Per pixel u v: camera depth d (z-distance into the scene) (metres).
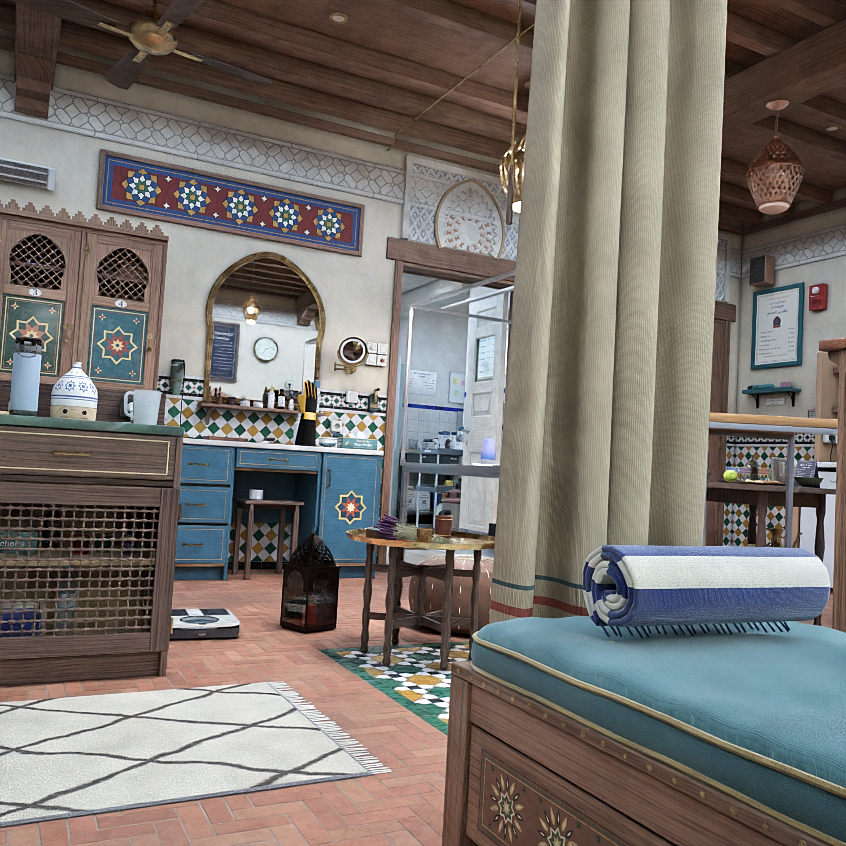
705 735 0.968
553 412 1.869
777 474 4.142
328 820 1.629
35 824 1.541
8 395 2.774
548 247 1.712
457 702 1.470
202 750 1.957
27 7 3.844
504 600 1.714
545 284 1.710
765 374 6.974
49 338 4.253
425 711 2.390
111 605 2.917
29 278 4.571
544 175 1.730
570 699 1.197
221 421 5.143
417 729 2.224
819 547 4.112
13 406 2.552
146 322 4.477
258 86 5.085
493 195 6.109
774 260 6.937
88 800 1.644
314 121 5.422
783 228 6.923
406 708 2.414
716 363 7.127
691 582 1.326
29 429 2.431
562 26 1.731
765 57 4.548
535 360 1.707
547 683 1.249
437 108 5.277
